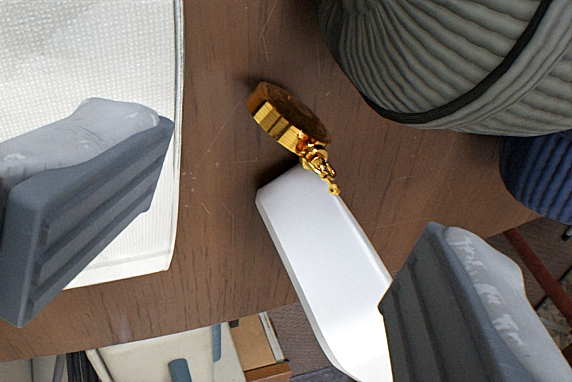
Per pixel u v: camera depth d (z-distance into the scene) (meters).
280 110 0.116
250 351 0.929
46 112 0.122
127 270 0.179
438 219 0.194
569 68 0.069
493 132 0.093
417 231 0.198
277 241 0.142
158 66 0.116
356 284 0.117
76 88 0.118
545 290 0.926
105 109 0.061
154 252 0.172
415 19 0.073
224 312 0.228
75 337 0.229
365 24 0.085
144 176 0.063
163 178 0.145
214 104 0.136
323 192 0.137
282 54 0.126
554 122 0.082
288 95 0.125
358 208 0.180
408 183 0.173
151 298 0.209
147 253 0.172
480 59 0.071
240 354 0.930
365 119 0.146
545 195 0.128
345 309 0.116
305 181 0.144
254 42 0.122
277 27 0.119
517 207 0.197
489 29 0.066
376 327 0.110
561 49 0.065
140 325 0.227
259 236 0.185
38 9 0.102
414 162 0.164
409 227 0.195
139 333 0.233
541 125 0.085
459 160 0.166
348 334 0.114
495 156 0.167
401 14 0.075
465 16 0.067
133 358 0.402
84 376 0.449
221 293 0.214
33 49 0.109
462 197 0.184
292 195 0.145
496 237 1.647
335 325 0.117
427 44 0.074
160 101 0.124
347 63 0.096
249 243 0.188
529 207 0.139
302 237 0.136
